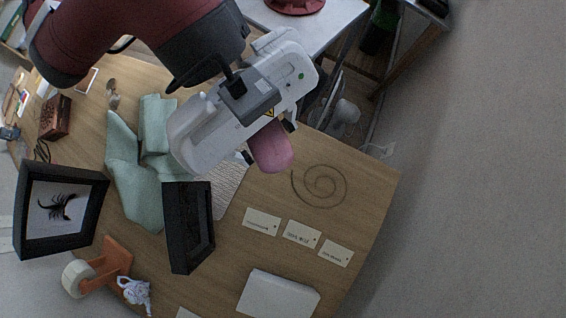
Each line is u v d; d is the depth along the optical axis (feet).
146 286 1.407
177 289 1.499
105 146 1.661
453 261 0.950
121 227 1.564
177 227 1.049
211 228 1.513
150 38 0.467
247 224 1.574
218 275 1.523
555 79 0.377
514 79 0.769
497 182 0.829
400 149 2.492
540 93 0.523
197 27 0.483
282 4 1.858
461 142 1.326
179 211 1.056
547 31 0.347
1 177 1.186
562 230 0.262
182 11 0.430
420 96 2.372
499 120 0.916
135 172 1.585
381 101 4.011
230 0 0.617
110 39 0.447
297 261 1.539
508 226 0.635
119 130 1.617
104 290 1.438
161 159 1.583
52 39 0.302
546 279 0.253
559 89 0.354
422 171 1.804
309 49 1.825
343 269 1.526
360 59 3.499
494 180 0.861
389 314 1.239
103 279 1.188
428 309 0.917
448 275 0.929
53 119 1.430
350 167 1.630
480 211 0.903
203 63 0.391
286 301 1.318
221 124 0.780
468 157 1.191
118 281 1.236
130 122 1.688
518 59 0.708
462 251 0.916
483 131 1.077
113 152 1.634
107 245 1.469
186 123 0.672
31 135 1.698
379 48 3.222
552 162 0.417
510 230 0.610
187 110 0.720
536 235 0.420
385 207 1.587
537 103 0.554
